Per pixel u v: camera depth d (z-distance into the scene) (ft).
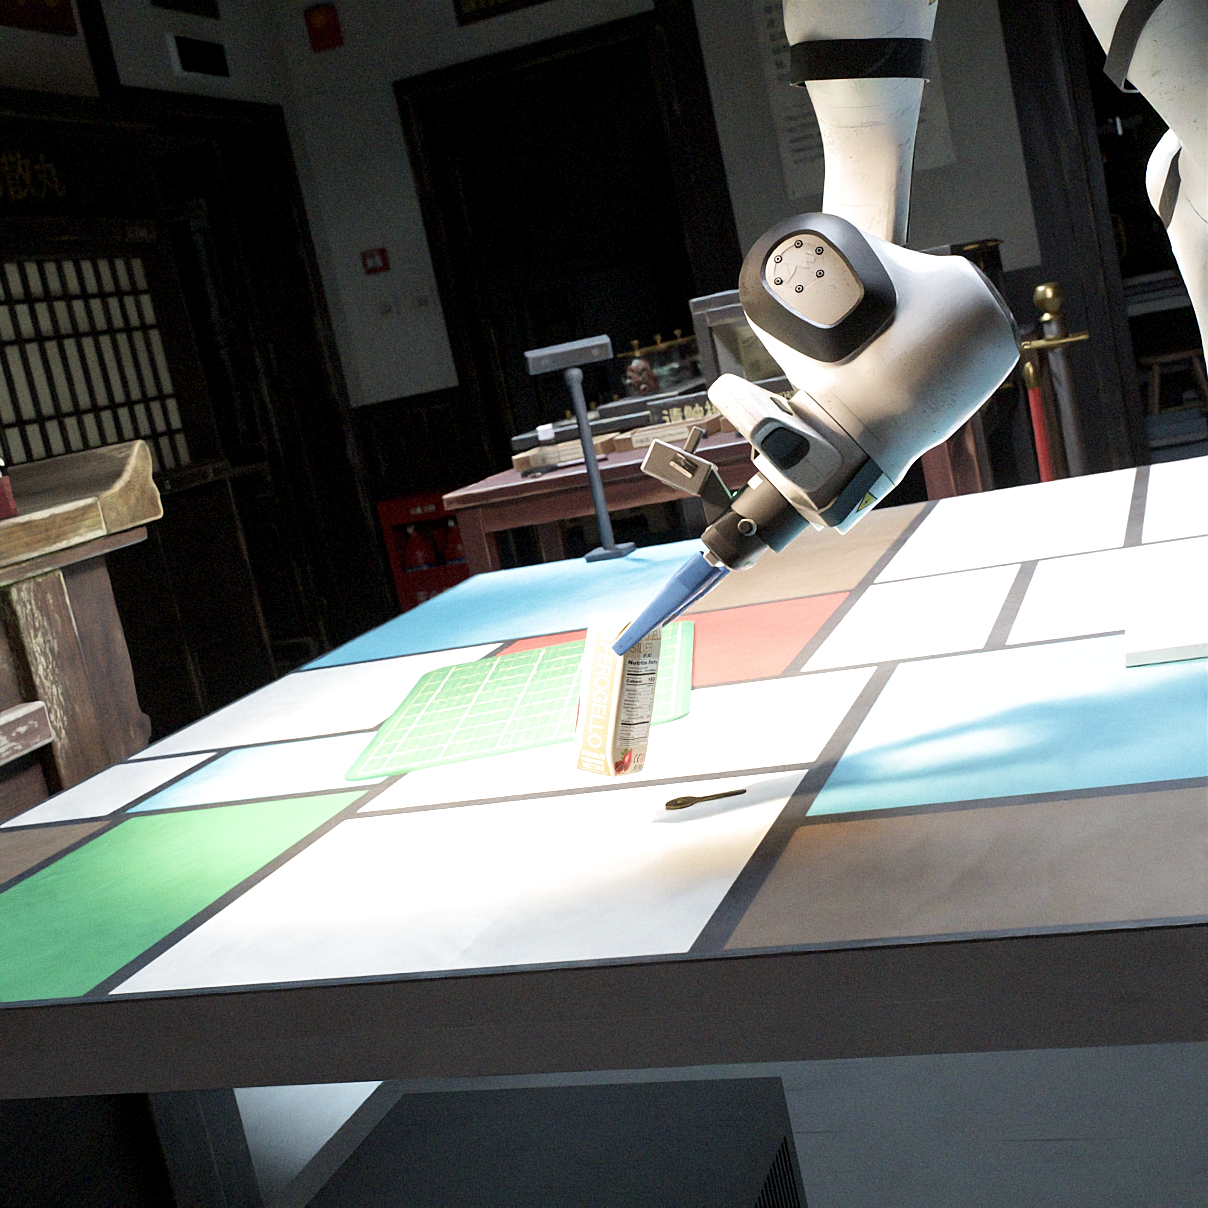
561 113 38.175
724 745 4.241
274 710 6.033
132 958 3.540
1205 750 3.410
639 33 20.188
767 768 3.952
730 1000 2.877
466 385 21.720
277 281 21.426
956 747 3.798
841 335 3.491
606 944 3.039
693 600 3.764
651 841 3.585
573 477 10.740
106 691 6.297
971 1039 2.788
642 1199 4.062
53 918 3.967
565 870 3.513
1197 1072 5.449
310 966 3.256
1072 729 3.747
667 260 37.421
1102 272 19.169
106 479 6.464
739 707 4.606
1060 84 18.862
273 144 21.063
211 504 17.992
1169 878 2.795
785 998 2.844
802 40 3.815
